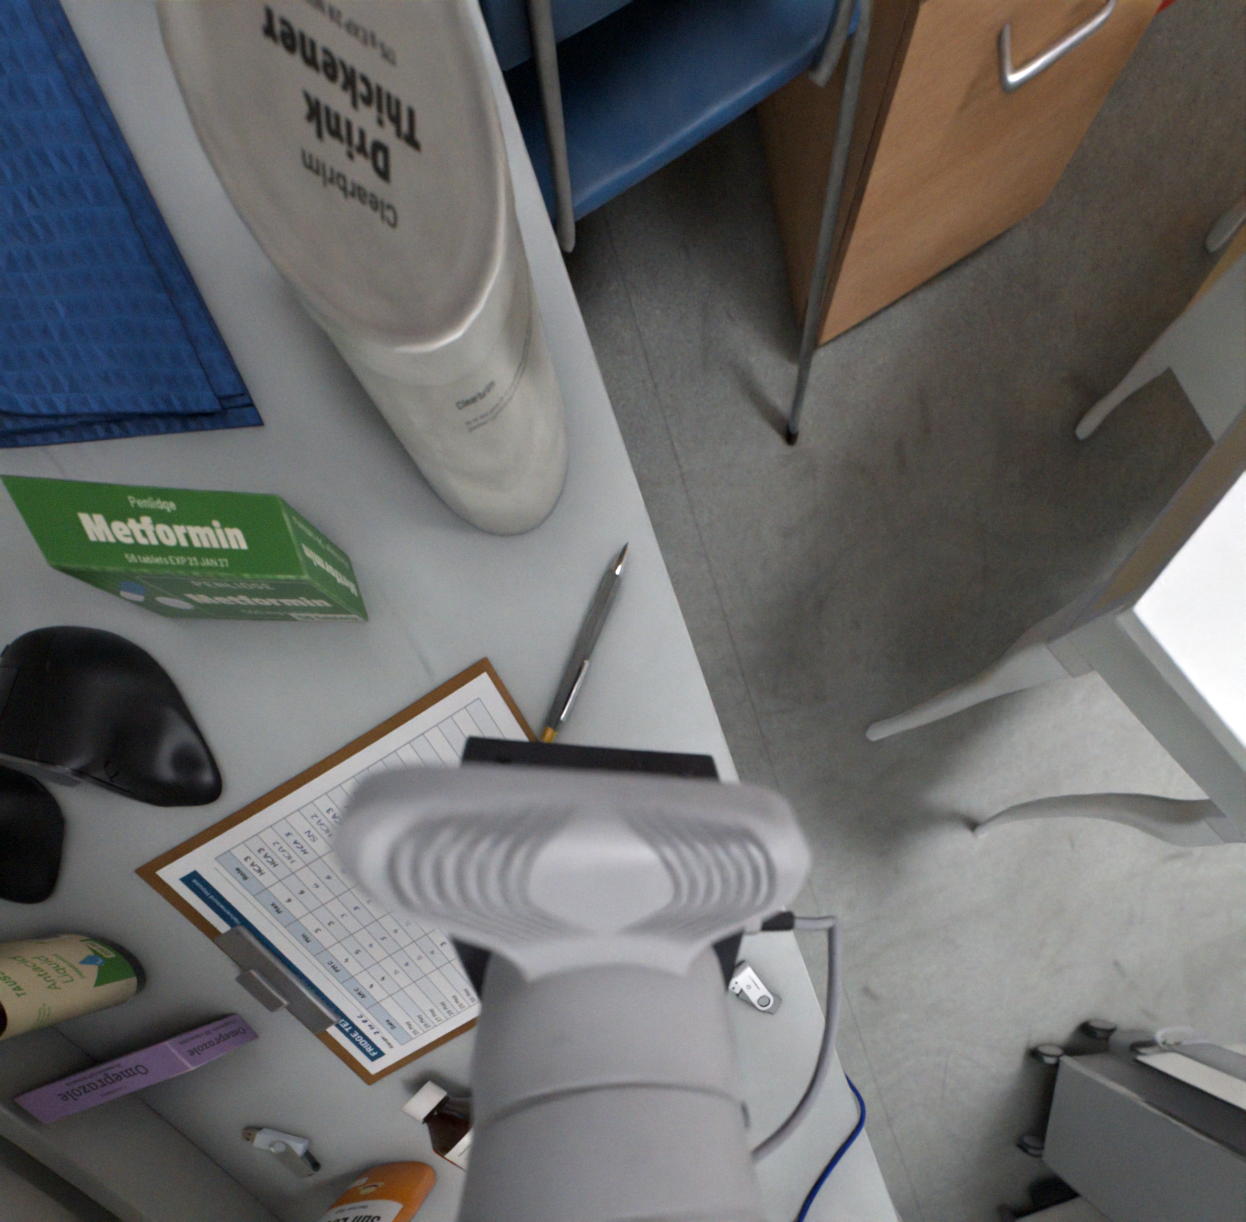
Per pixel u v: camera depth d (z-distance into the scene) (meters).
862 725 1.194
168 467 0.298
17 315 0.271
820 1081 0.180
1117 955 1.502
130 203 0.263
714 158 0.881
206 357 0.280
